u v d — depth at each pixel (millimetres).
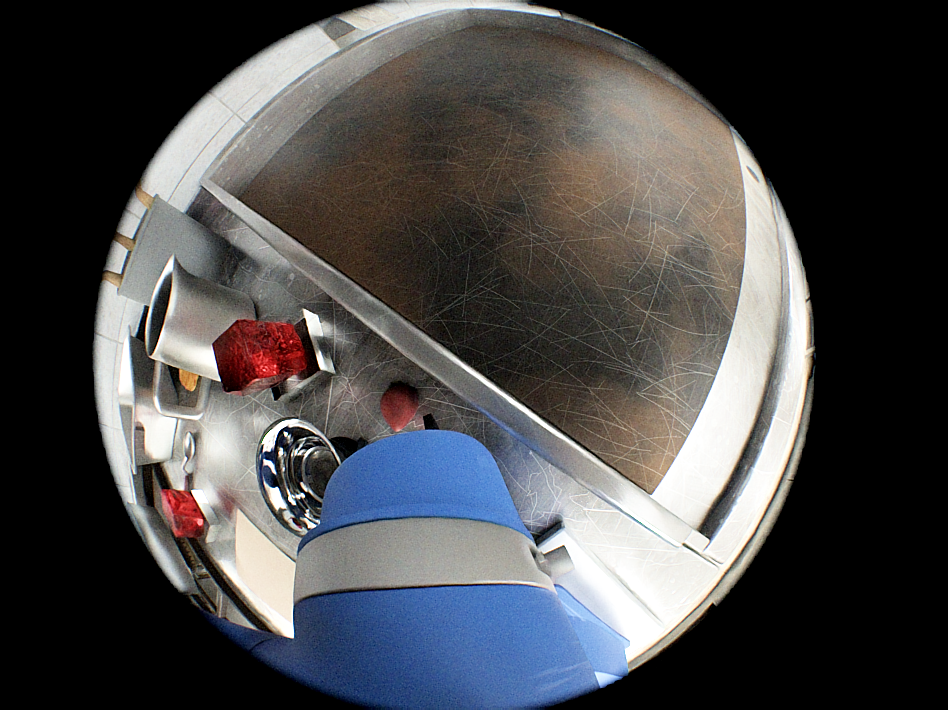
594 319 189
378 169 252
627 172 197
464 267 215
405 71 292
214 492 247
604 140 206
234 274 282
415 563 55
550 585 63
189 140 188
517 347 198
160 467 297
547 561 73
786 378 130
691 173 181
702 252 173
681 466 180
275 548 216
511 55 258
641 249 187
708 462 173
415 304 219
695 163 180
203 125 191
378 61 304
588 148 208
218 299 210
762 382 163
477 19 286
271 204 287
